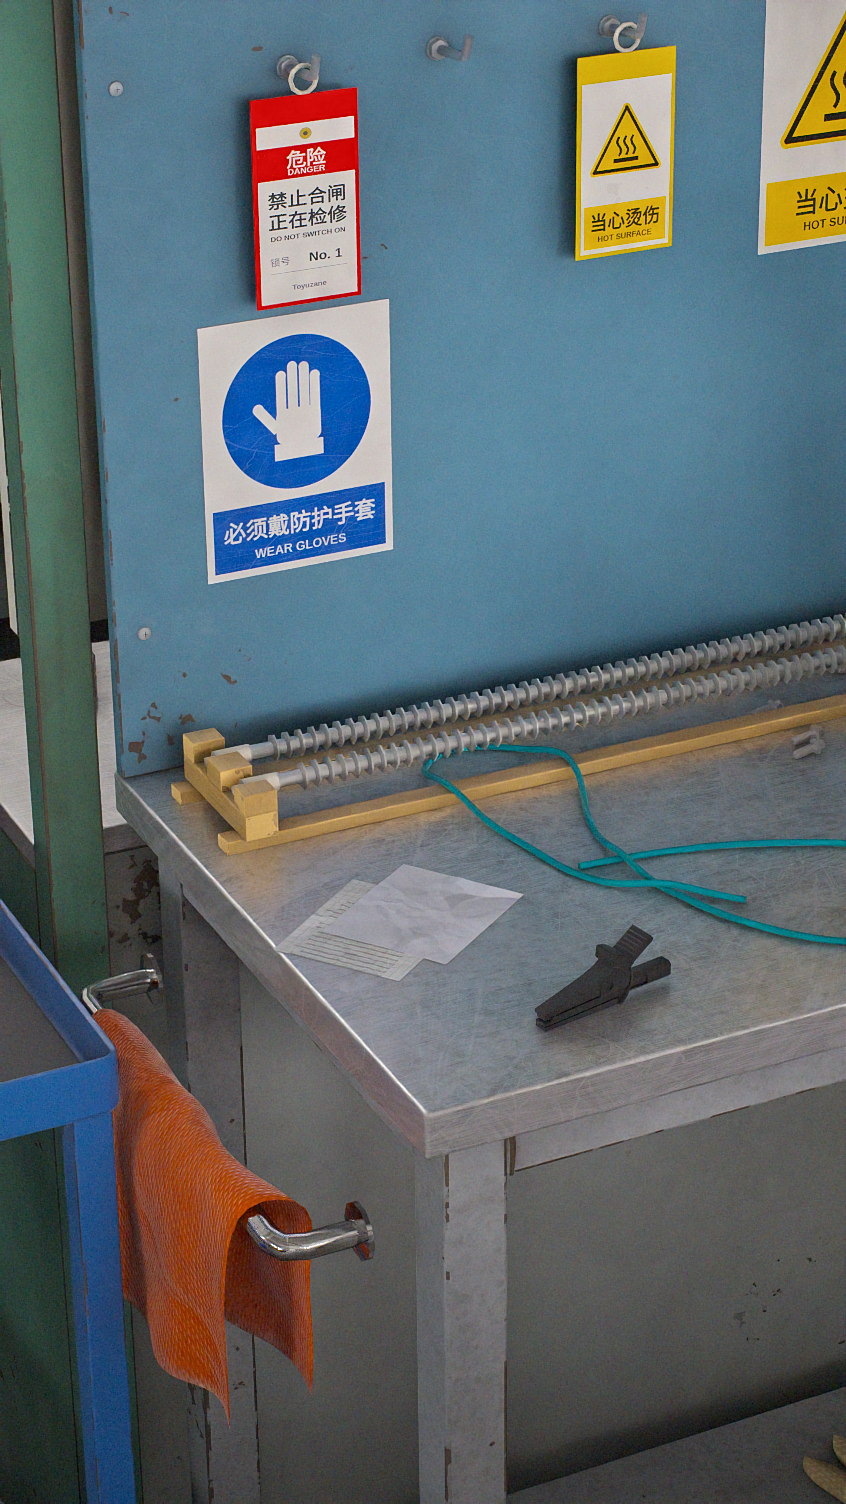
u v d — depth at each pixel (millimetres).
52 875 2170
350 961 1897
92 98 1924
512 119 2051
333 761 2056
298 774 2043
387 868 2002
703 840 2031
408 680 2182
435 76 2016
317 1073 2368
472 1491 1899
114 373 1999
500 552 2174
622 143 2063
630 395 2171
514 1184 2492
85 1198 1939
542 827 2049
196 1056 2174
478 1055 1802
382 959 1899
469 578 2172
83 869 2178
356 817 2049
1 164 1960
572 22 2043
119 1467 2031
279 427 2064
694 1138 2555
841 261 2203
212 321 2015
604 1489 2513
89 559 2124
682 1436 2679
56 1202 2318
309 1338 1921
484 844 2029
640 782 2105
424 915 1945
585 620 2226
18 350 2012
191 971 2146
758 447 2233
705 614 2269
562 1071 1786
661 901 1960
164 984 2280
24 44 1936
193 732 2086
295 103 1954
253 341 2032
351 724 2100
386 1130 2417
